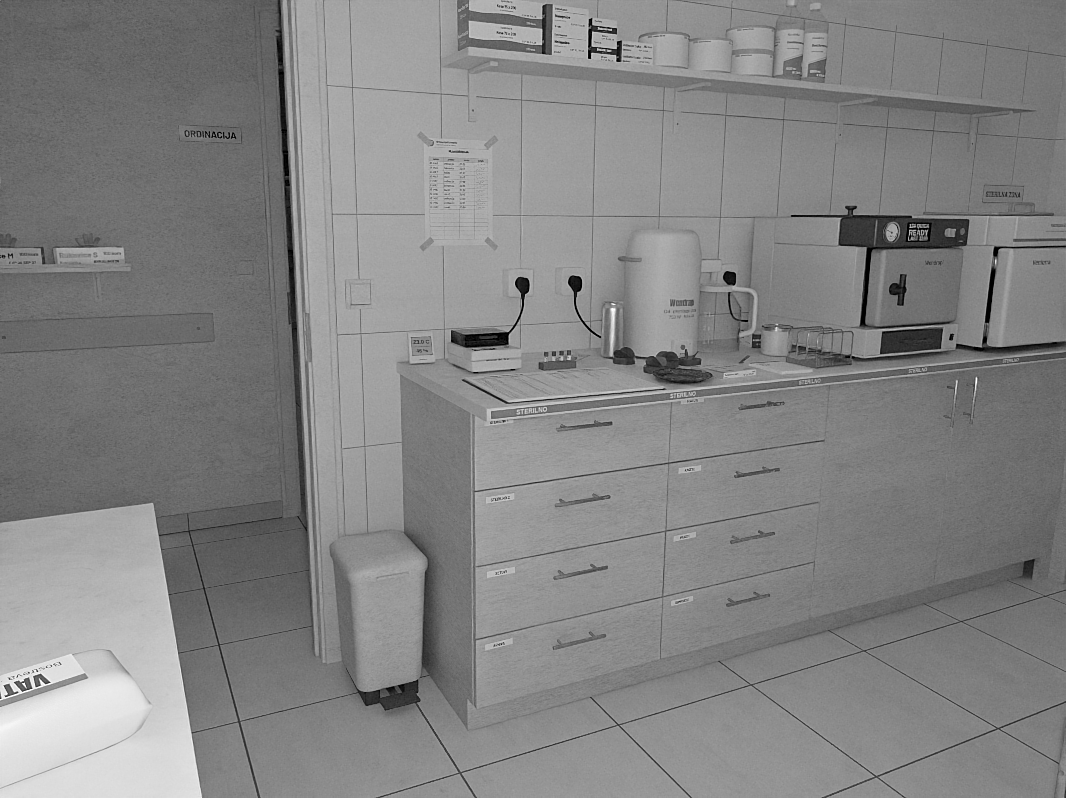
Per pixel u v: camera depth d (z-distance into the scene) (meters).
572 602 2.188
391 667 2.300
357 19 2.210
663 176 2.721
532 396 1.952
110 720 0.662
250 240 3.449
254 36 3.310
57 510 3.323
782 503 2.456
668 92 2.669
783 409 2.388
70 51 3.051
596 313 2.707
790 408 2.399
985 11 3.228
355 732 2.187
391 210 2.347
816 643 2.664
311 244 2.264
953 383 2.695
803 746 2.145
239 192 3.396
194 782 0.633
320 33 2.167
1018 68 3.361
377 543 2.347
